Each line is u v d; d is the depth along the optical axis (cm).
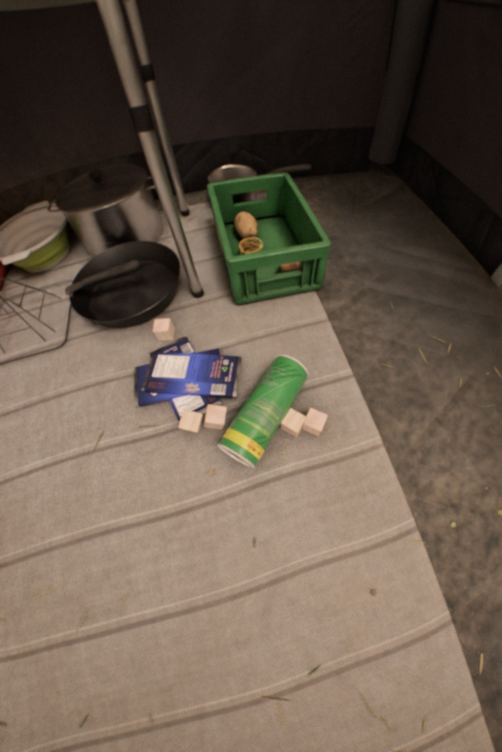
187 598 34.5
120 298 57.9
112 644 31.6
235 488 41.1
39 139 53.2
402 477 41.9
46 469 41.7
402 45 51.1
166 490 40.7
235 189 60.2
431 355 51.9
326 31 48.9
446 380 49.5
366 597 34.7
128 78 24.4
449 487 41.1
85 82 46.9
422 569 36.0
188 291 58.8
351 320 55.5
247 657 31.5
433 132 63.5
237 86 56.5
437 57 51.6
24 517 38.2
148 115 28.6
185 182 74.4
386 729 27.4
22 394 47.7
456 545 37.4
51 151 56.4
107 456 42.9
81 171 63.1
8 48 37.6
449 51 47.9
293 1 42.8
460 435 44.8
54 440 44.0
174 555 36.9
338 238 67.4
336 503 40.1
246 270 48.7
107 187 53.9
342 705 29.0
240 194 65.3
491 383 49.3
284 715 28.5
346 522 39.0
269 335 53.5
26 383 48.7
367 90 62.5
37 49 39.0
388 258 64.3
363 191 78.3
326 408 46.9
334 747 26.7
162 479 41.5
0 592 33.3
